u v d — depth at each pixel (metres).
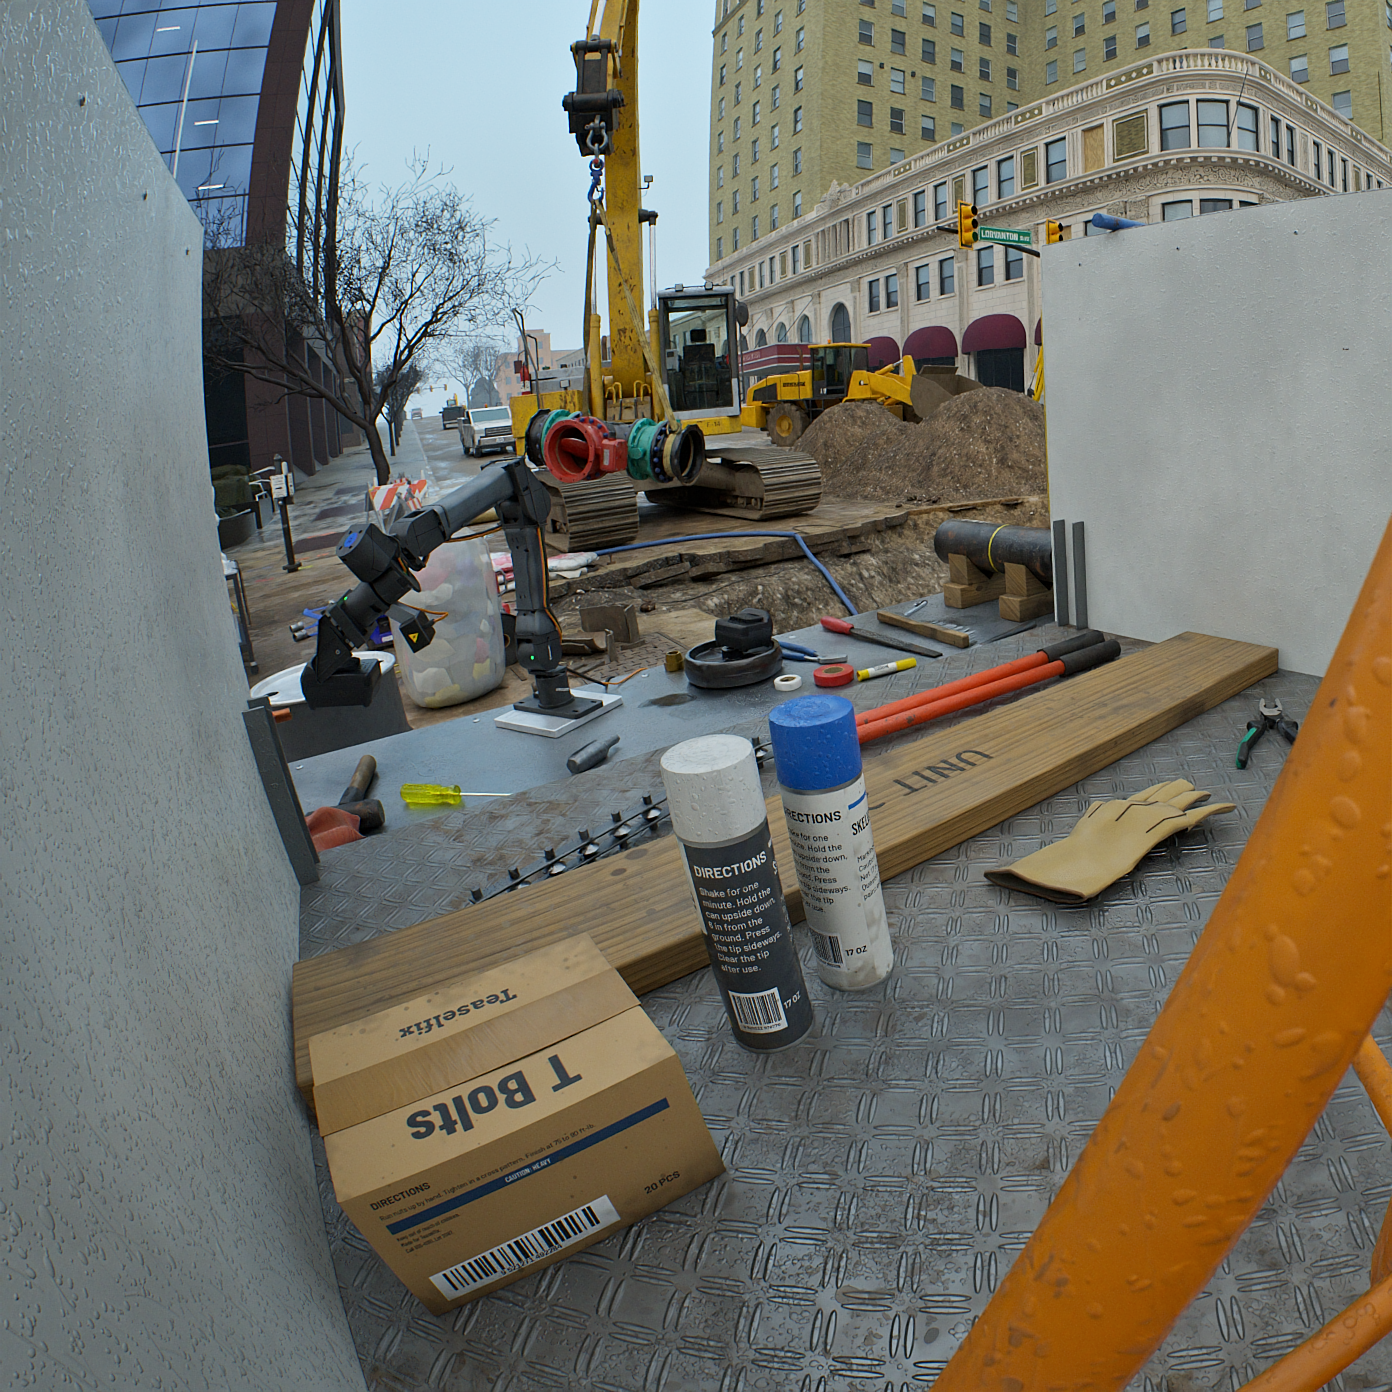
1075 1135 0.443
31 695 0.150
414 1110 0.285
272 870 0.512
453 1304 0.242
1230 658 1.251
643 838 0.796
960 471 11.211
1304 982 0.086
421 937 0.522
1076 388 1.492
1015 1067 0.504
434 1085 0.307
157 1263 0.082
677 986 0.567
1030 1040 0.531
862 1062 0.504
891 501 10.863
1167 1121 0.089
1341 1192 0.383
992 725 1.024
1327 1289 0.319
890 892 0.720
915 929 0.664
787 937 0.515
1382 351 1.097
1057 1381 0.082
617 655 4.268
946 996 0.578
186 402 0.475
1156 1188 0.086
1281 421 1.228
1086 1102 0.471
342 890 0.613
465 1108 0.299
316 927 0.543
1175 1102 0.089
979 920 0.679
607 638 4.127
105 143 0.213
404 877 0.660
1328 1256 0.340
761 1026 0.499
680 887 0.649
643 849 0.708
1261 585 1.305
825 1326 0.298
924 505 10.208
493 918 0.568
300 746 1.474
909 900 0.708
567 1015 0.387
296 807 0.633
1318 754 0.096
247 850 0.451
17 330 0.143
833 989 0.581
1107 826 0.782
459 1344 0.220
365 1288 0.225
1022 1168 0.417
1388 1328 0.148
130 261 0.297
